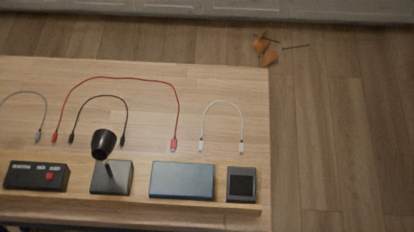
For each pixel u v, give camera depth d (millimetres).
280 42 2635
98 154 997
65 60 1387
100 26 2726
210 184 1088
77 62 1382
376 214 2047
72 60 1387
